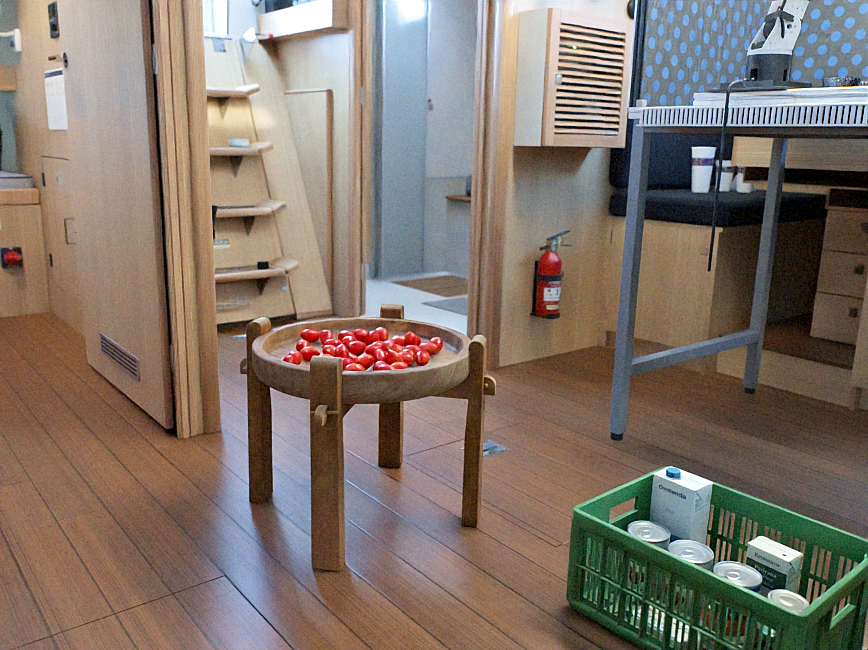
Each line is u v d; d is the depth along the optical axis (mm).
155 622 1287
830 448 2103
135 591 1372
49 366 2674
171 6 1828
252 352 1542
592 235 2974
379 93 4190
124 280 2212
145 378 2173
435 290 4192
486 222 2683
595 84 2600
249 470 1700
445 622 1304
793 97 1630
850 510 1744
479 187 2671
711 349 2330
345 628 1282
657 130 1892
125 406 2300
